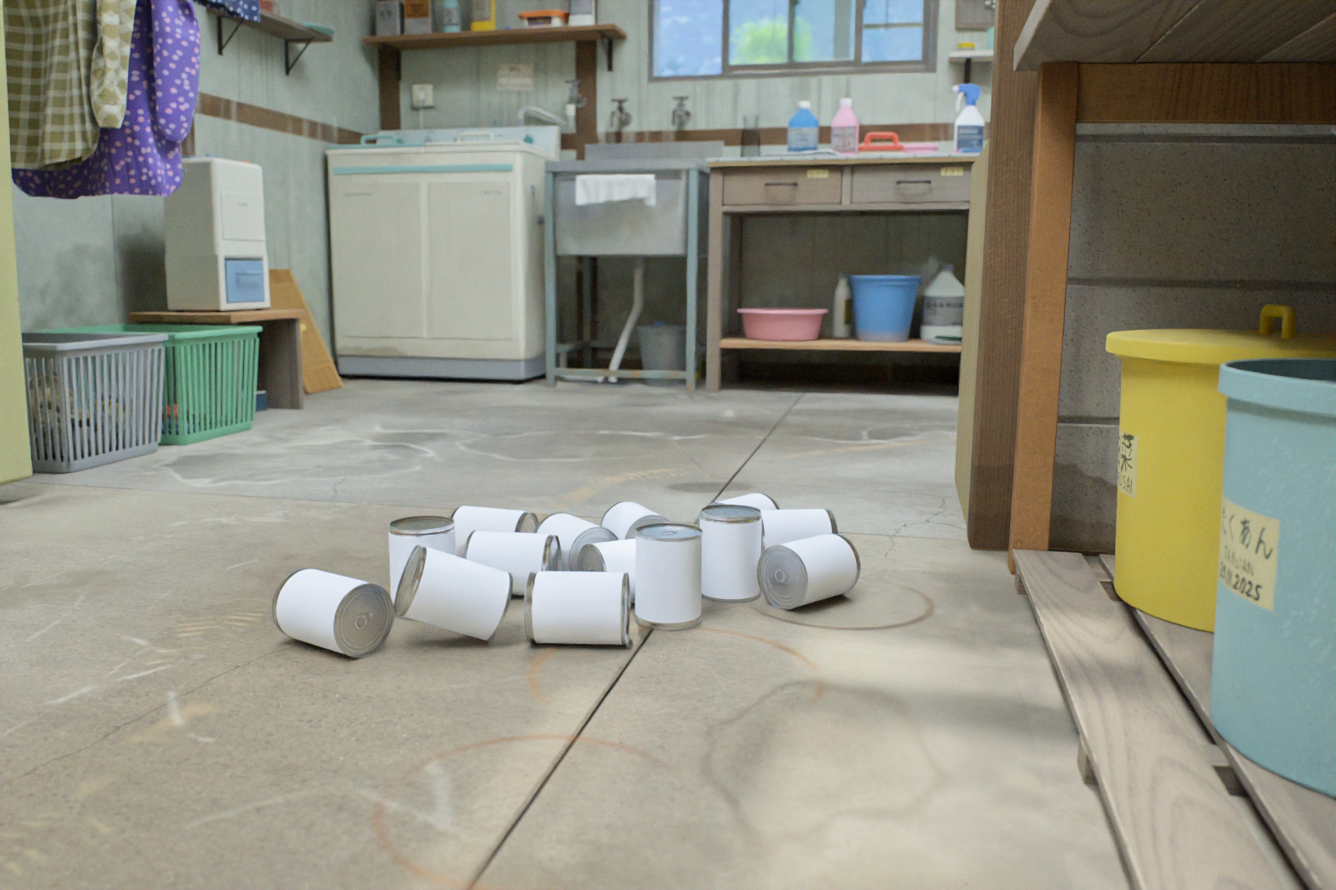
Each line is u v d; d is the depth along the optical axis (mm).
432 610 1160
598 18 4217
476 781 881
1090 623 1163
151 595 1380
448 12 4230
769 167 3636
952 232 4027
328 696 1056
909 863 759
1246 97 1338
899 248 4082
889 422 3045
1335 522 736
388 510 1883
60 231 2797
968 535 1671
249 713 1013
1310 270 1458
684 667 1137
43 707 1016
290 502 1945
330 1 4061
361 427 2894
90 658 1150
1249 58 1309
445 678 1104
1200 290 1498
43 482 2114
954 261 4042
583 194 3727
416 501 1958
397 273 4029
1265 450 790
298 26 3585
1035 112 1431
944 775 895
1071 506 1588
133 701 1037
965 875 743
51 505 1906
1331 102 1314
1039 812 832
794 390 3882
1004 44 1508
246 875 737
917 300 4096
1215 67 1341
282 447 2556
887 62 4052
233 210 2987
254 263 3097
